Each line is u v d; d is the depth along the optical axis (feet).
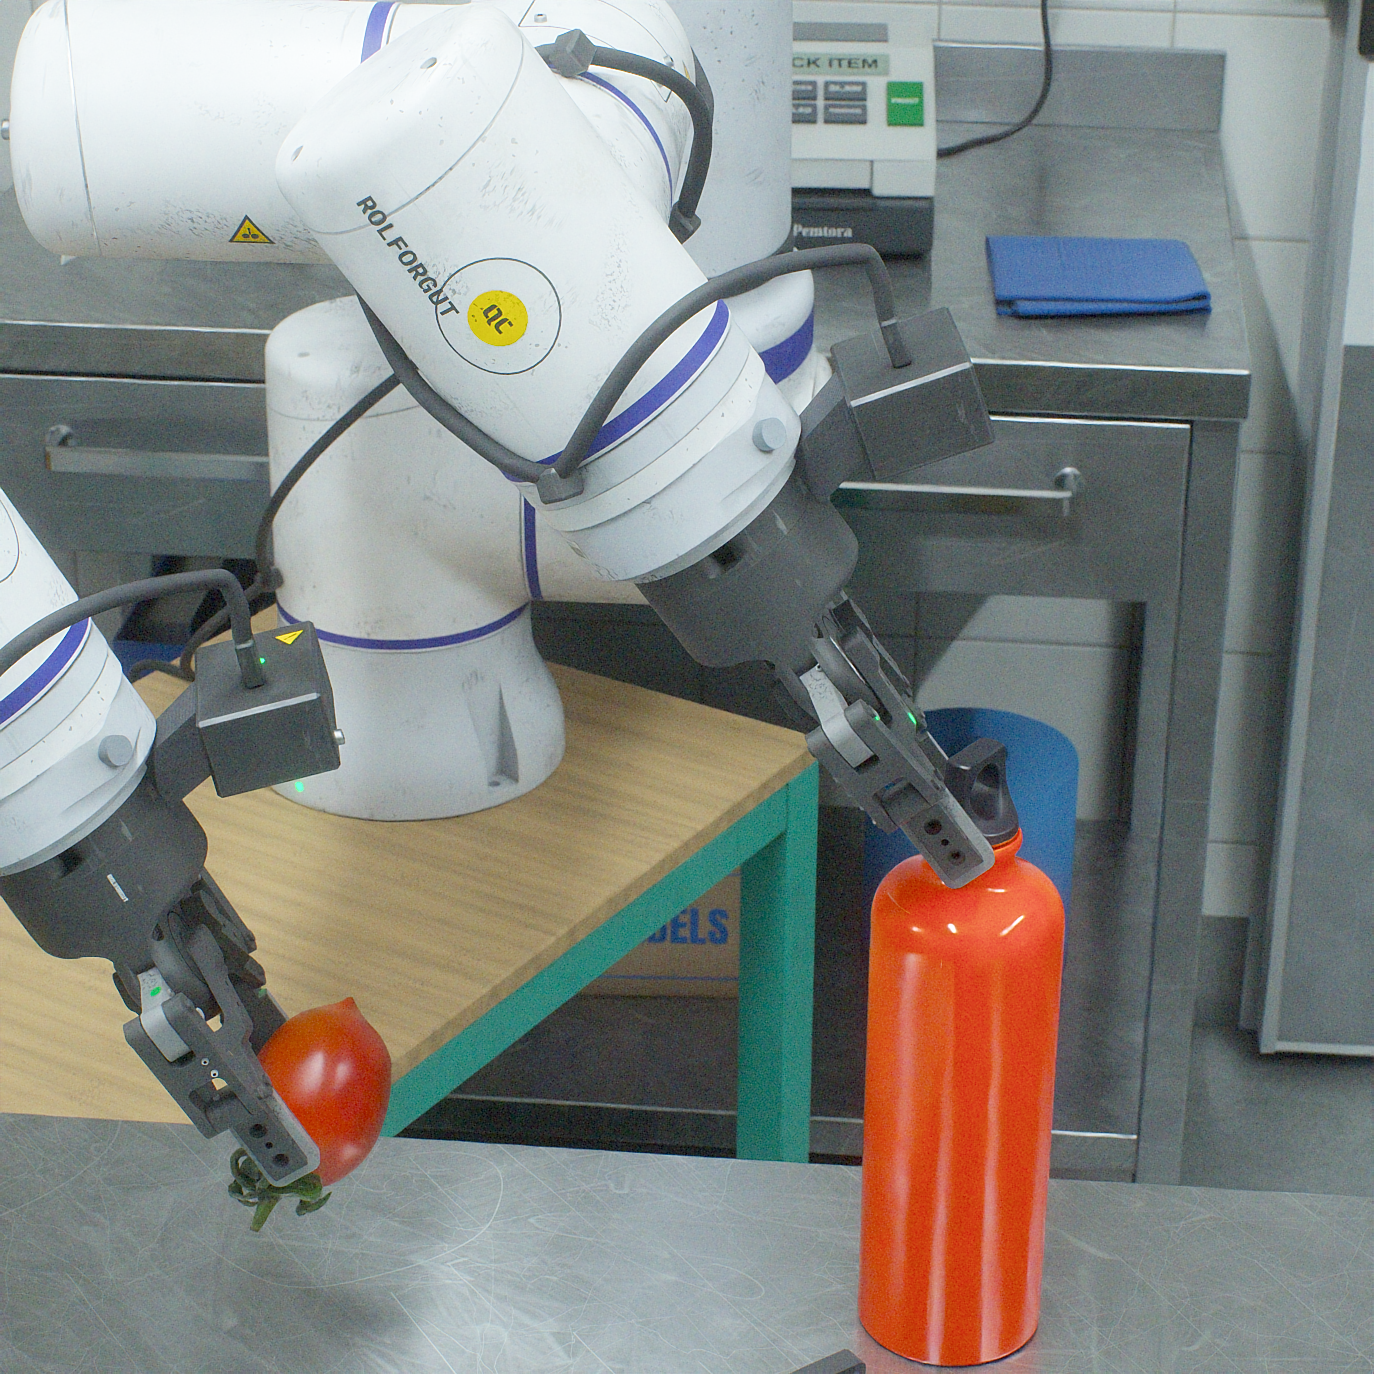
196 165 4.111
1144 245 8.489
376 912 6.474
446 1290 4.594
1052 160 9.269
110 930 4.054
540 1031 9.314
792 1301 4.577
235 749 3.991
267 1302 4.567
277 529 6.765
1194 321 8.105
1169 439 7.912
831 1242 4.701
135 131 4.104
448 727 6.775
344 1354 4.465
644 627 10.437
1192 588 8.138
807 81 8.537
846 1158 10.133
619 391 3.766
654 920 6.729
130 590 3.865
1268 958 10.378
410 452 6.526
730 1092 9.043
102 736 3.939
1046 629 10.302
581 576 6.641
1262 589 10.172
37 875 4.016
